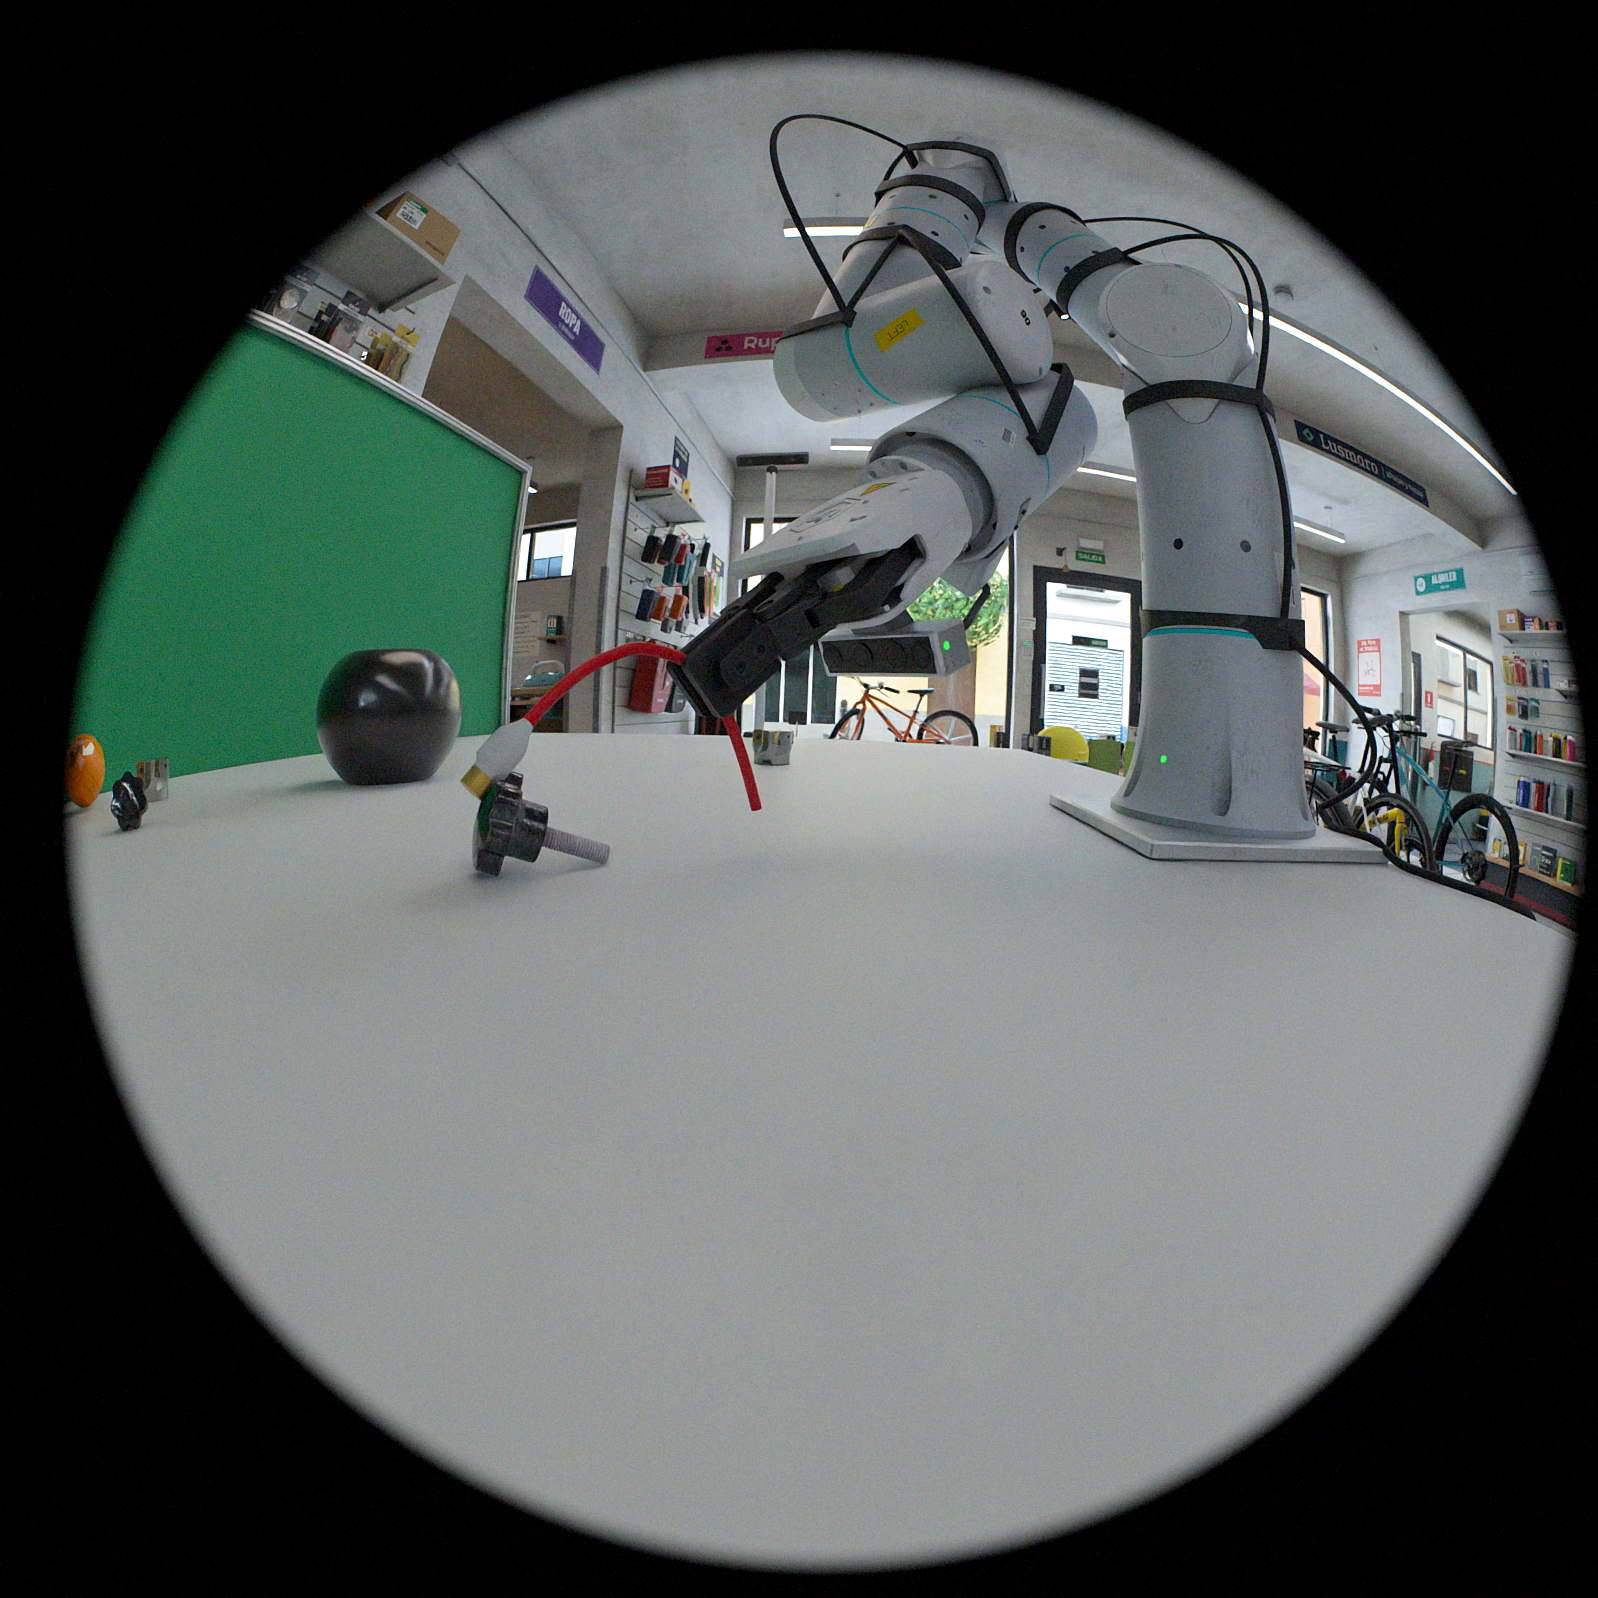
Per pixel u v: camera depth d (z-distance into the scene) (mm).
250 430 484
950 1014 136
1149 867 283
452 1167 70
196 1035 73
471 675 1352
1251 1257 52
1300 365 1968
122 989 70
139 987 76
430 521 1074
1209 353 272
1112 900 227
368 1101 79
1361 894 223
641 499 3070
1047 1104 99
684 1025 126
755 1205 74
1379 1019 108
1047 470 352
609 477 2813
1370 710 2176
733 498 5178
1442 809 2097
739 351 2788
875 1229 70
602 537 2865
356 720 427
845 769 725
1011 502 330
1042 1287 57
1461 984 112
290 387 530
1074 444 371
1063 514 5043
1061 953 173
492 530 1332
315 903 167
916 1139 91
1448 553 2901
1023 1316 52
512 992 132
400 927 160
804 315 2644
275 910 153
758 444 4588
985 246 494
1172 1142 83
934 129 1098
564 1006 129
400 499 952
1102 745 1943
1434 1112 65
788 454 1332
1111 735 2890
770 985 150
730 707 277
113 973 73
